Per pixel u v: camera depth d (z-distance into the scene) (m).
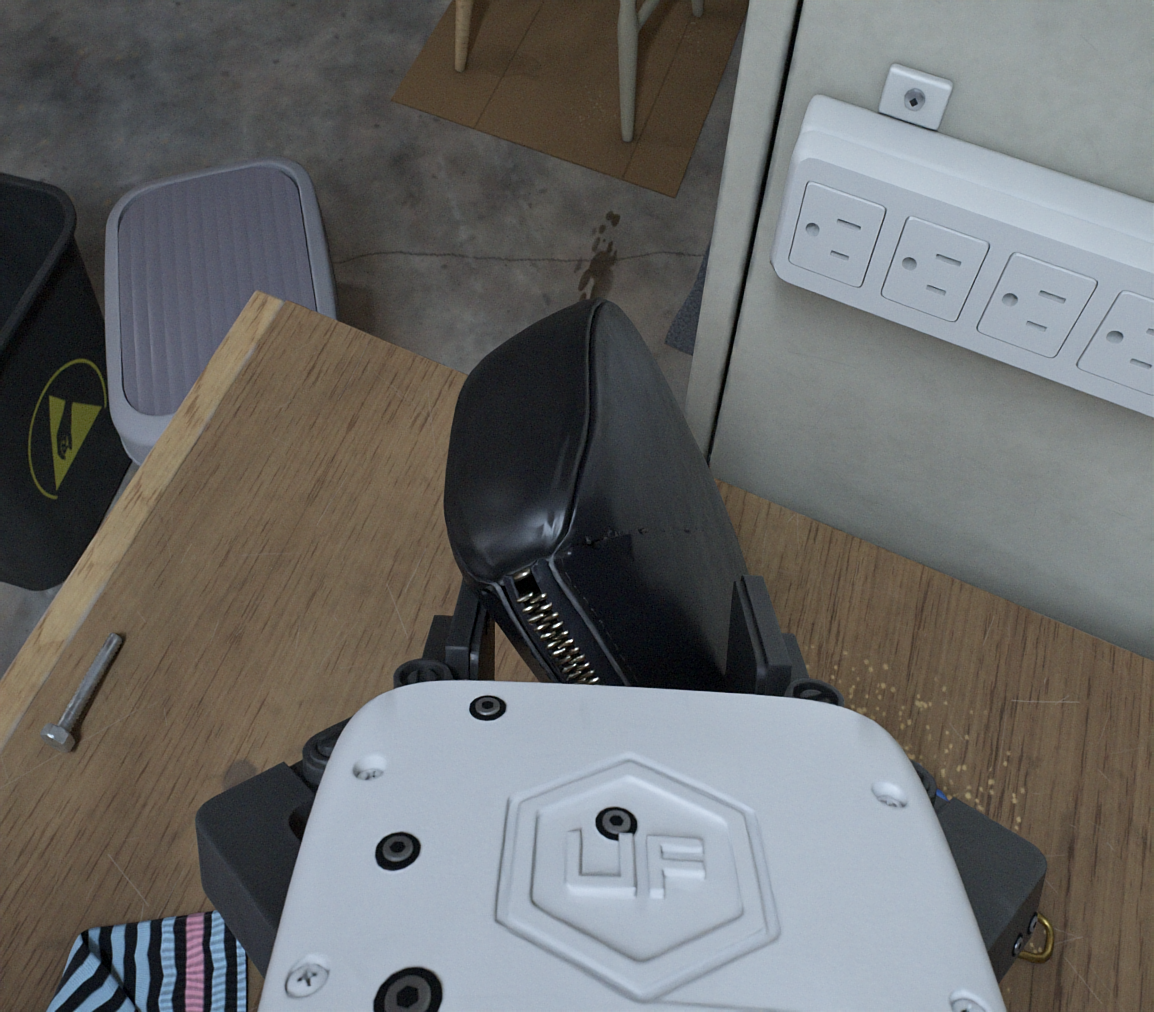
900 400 0.428
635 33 1.733
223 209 1.114
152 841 0.368
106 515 1.474
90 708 0.392
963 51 0.311
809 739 0.157
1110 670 0.409
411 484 0.445
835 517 0.505
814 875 0.130
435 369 0.476
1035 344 0.339
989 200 0.315
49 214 1.287
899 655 0.410
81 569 0.422
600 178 1.836
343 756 0.151
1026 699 0.402
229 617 0.412
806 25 0.326
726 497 0.445
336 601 0.417
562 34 2.028
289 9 2.055
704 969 0.116
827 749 0.155
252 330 0.486
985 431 0.420
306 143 1.864
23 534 1.290
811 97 0.344
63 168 1.820
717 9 2.078
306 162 1.840
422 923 0.121
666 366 1.629
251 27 2.025
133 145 1.852
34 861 0.364
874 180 0.320
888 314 0.357
